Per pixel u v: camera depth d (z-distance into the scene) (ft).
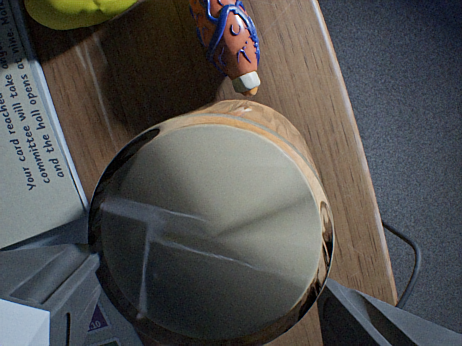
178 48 0.740
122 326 0.801
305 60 0.744
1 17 0.697
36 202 0.744
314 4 0.732
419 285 3.545
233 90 0.750
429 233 3.480
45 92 0.728
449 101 3.329
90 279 0.342
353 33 3.255
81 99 0.750
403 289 3.547
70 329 0.281
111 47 0.738
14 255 0.314
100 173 0.768
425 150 3.384
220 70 0.704
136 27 0.734
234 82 0.689
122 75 0.745
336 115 0.757
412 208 3.449
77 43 0.736
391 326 0.326
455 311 3.588
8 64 0.709
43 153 0.731
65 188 0.740
